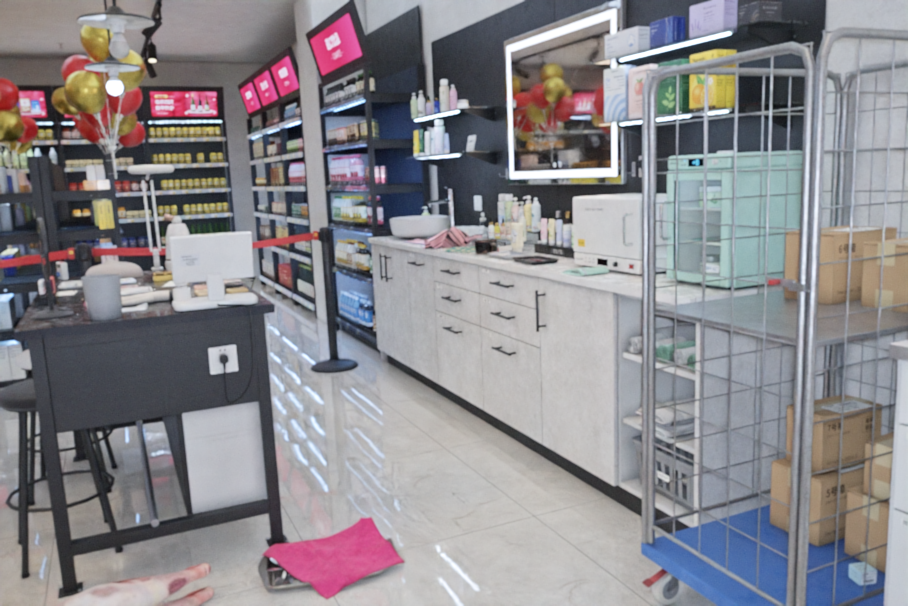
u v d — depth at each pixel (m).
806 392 1.604
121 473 3.348
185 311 2.401
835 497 2.125
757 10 2.285
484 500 2.914
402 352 4.668
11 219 4.997
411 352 4.523
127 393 2.361
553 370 3.048
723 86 2.487
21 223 5.641
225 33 7.579
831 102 2.334
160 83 9.063
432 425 3.809
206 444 2.520
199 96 8.833
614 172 3.295
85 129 5.718
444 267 3.934
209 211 9.165
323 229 4.880
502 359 3.447
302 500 2.985
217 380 2.471
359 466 3.311
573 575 2.350
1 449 3.728
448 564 2.449
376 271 4.955
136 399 2.374
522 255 3.422
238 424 2.556
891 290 1.889
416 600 2.250
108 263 3.326
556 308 2.975
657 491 2.629
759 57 1.625
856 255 2.024
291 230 7.507
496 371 3.516
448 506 2.875
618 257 2.842
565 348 2.947
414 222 4.581
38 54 8.298
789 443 2.227
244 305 2.439
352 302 5.911
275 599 2.288
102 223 4.672
